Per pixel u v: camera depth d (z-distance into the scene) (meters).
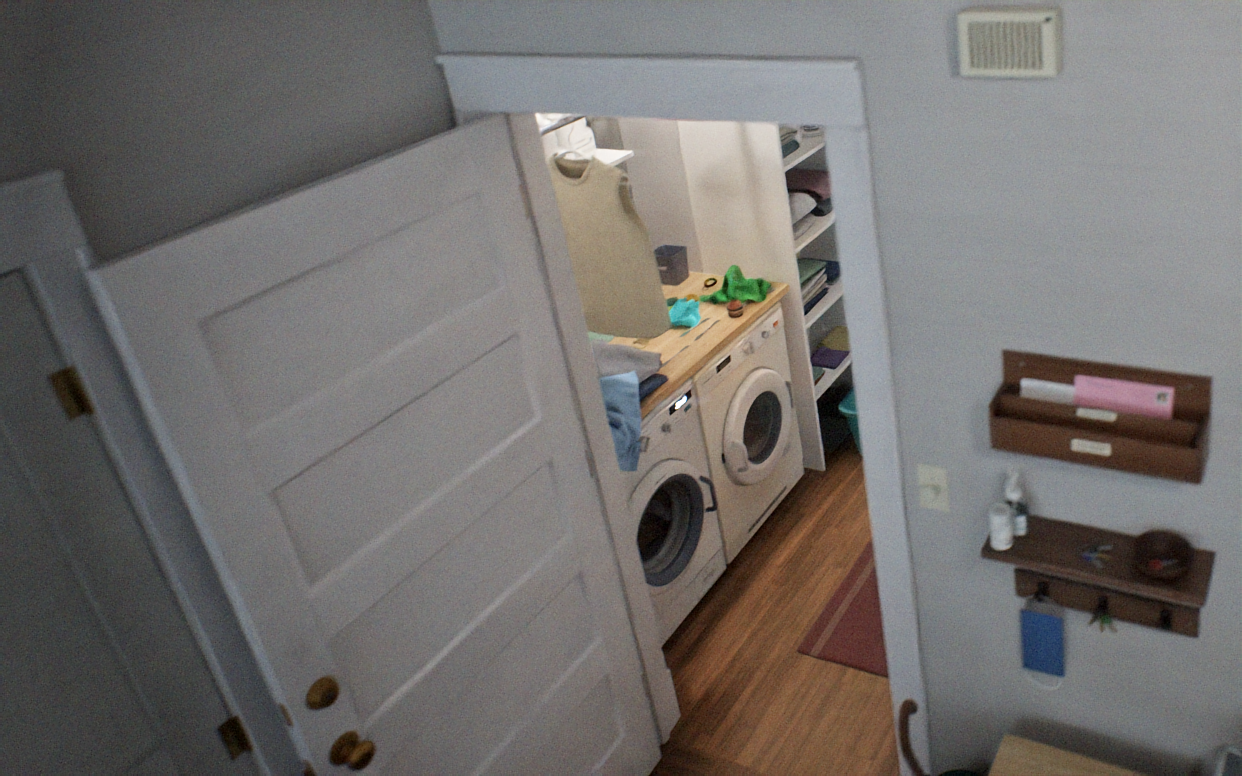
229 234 1.716
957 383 2.041
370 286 1.987
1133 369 1.855
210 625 1.877
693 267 4.162
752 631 3.492
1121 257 1.785
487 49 2.199
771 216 3.892
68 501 1.663
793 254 3.923
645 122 3.961
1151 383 1.852
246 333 1.768
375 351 2.010
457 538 2.245
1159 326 1.808
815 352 4.513
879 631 3.437
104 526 1.716
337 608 1.969
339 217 1.901
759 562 3.819
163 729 1.834
